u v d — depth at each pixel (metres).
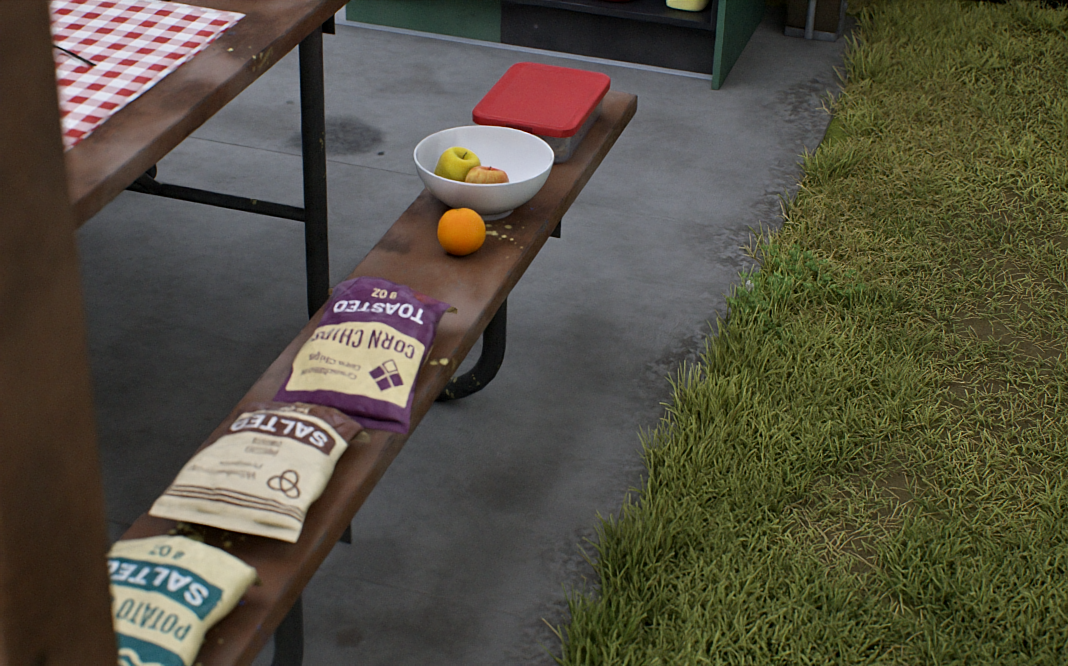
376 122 4.473
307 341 2.615
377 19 4.988
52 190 1.225
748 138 4.455
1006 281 3.863
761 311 3.655
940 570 2.970
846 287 3.842
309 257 3.329
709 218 4.080
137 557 2.139
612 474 3.217
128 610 2.054
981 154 4.434
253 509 2.253
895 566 2.991
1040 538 3.054
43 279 1.234
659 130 4.480
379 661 2.776
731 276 3.852
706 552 3.002
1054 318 3.755
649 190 4.193
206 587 2.109
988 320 3.723
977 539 3.098
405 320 2.635
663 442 3.243
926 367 3.499
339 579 2.943
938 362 3.572
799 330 3.588
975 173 4.340
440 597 2.914
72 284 1.273
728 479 3.165
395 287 2.702
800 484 3.145
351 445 2.472
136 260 3.837
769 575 2.941
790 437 3.291
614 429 3.340
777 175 4.281
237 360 3.507
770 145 4.424
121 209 4.035
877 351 3.574
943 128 4.529
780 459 3.216
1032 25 5.175
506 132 3.145
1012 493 3.209
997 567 2.984
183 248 3.888
